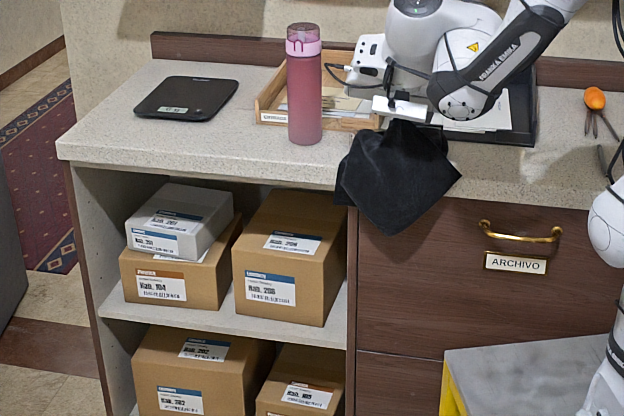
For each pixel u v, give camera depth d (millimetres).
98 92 2158
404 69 1271
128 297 1851
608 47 1827
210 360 1934
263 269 1743
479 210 1507
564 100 1788
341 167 1506
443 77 1180
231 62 2001
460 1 1214
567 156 1545
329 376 2005
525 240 1464
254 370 2023
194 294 1816
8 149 3691
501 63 1113
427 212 1531
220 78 1860
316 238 1772
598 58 1843
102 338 1876
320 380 1993
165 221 1797
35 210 3203
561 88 1851
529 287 1562
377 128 1627
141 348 1974
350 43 1940
